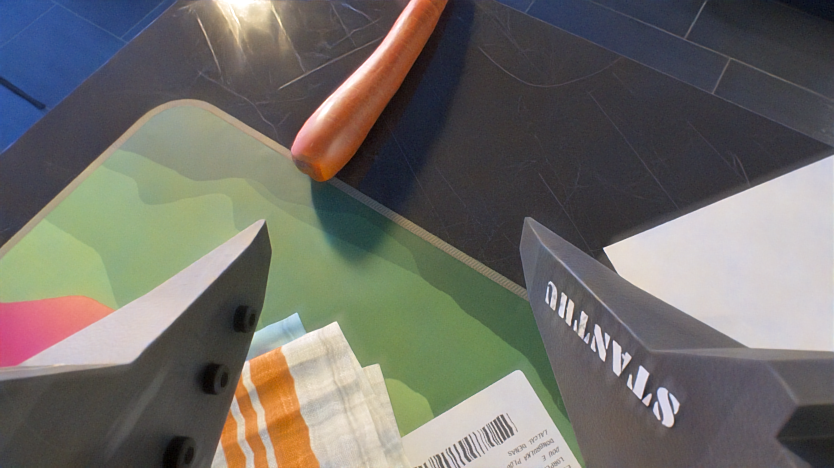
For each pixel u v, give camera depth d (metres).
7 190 0.258
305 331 0.217
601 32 1.501
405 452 0.202
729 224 0.243
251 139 0.267
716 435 0.063
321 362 0.206
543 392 0.211
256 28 0.303
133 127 0.271
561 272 0.103
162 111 0.275
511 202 0.251
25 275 0.236
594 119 0.271
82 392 0.062
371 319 0.225
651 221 0.245
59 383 0.058
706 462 0.066
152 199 0.252
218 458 0.190
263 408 0.197
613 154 0.262
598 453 0.095
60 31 1.538
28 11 1.577
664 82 0.281
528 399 0.209
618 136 0.266
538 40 0.295
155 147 0.266
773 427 0.054
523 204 0.250
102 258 0.239
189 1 0.313
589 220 0.246
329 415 0.197
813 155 0.260
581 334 0.097
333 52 0.294
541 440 0.203
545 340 0.115
